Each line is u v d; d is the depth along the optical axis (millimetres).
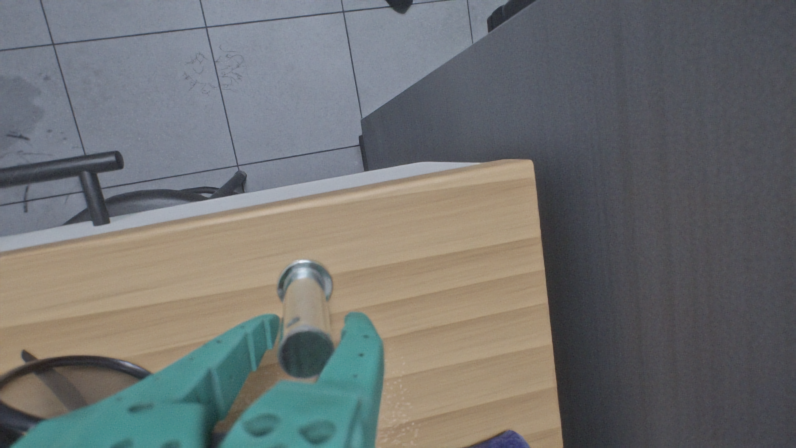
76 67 880
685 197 160
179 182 950
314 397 79
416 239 196
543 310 214
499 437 207
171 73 917
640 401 208
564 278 252
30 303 168
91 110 897
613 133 190
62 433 81
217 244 179
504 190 201
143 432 70
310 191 257
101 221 264
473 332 208
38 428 83
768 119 127
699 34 143
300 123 983
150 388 102
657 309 185
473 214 199
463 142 365
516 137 275
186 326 181
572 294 247
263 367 190
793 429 138
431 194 194
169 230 174
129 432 70
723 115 140
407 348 202
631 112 178
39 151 889
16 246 222
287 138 982
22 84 866
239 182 894
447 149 408
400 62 1008
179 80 921
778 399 141
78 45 876
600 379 237
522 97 258
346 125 1004
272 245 183
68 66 877
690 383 175
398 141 600
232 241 180
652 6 158
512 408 219
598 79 193
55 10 859
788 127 122
